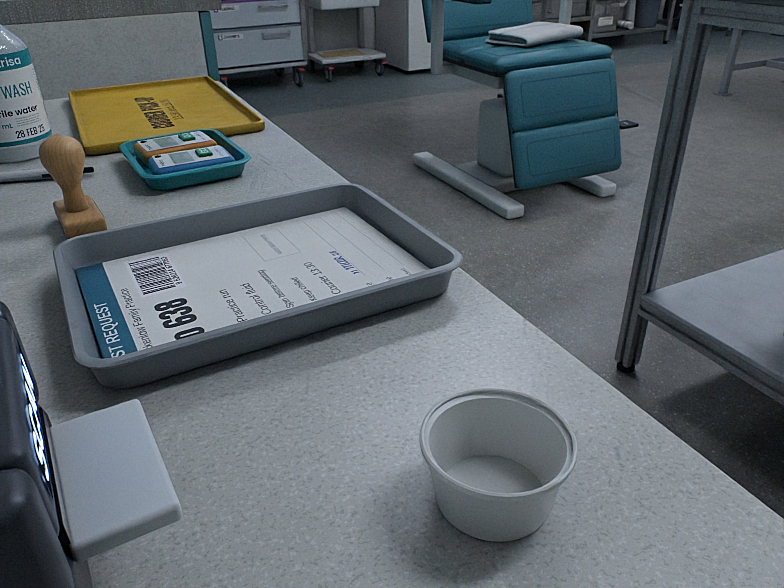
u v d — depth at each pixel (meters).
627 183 2.753
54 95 1.035
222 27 4.030
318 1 4.378
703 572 0.241
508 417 0.284
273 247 0.473
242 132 0.749
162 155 0.623
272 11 4.121
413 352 0.367
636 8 5.547
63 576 0.168
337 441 0.305
